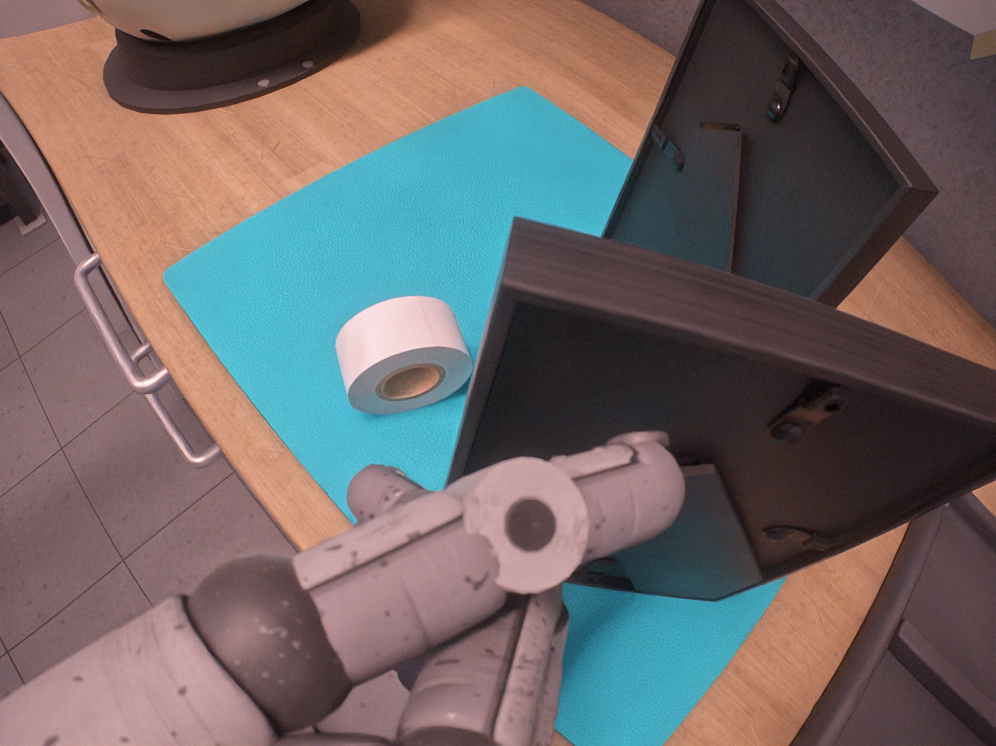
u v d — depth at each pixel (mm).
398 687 956
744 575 212
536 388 123
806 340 93
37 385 1087
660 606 254
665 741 227
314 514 255
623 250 95
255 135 365
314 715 63
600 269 93
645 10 515
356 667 67
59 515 970
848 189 162
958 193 393
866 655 235
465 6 494
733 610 258
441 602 72
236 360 279
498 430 143
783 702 240
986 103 344
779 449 129
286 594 65
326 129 376
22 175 1361
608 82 458
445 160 370
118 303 820
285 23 371
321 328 296
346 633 66
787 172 190
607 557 226
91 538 966
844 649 257
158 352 280
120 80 370
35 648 842
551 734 95
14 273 1209
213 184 338
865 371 93
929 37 346
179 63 348
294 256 315
